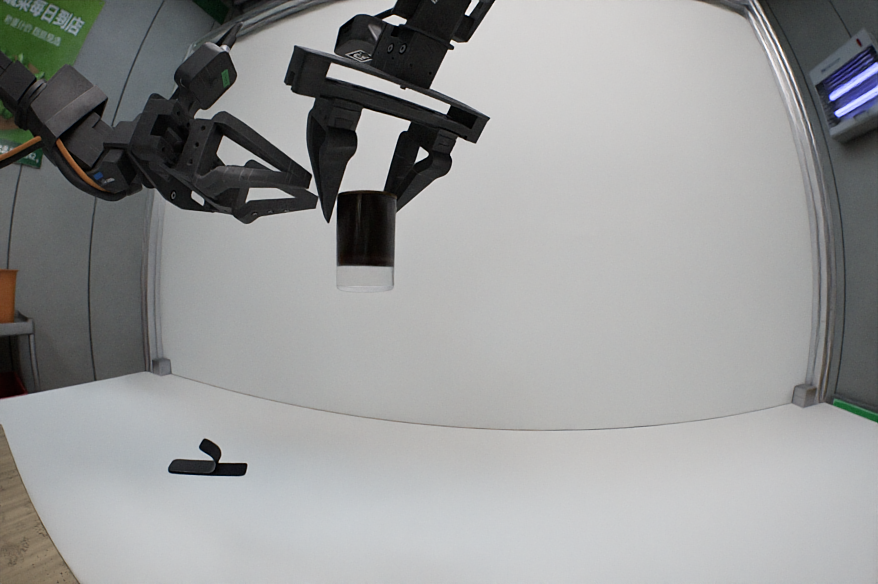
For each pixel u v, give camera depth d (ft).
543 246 1.469
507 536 0.732
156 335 1.934
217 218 1.848
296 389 1.713
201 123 0.506
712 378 1.285
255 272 1.772
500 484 1.012
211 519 0.650
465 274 1.537
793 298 1.165
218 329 1.837
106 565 0.297
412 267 1.585
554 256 1.459
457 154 1.547
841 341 2.182
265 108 1.791
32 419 0.643
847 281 2.113
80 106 0.408
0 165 0.233
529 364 1.477
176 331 1.937
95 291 2.861
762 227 1.219
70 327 2.415
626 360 1.386
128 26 2.364
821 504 0.377
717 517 0.589
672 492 0.790
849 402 1.794
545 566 0.596
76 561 0.238
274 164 0.606
